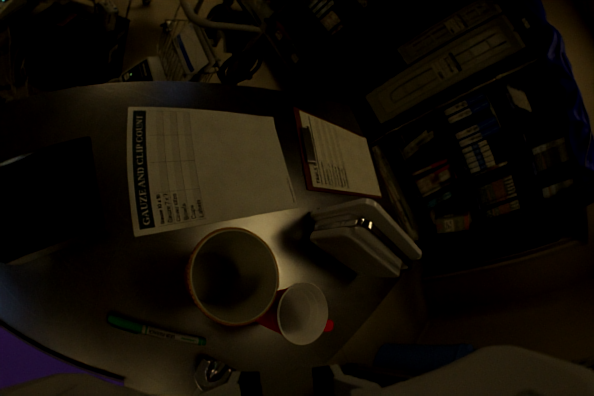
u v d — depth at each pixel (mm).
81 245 181
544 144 885
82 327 150
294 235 418
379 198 677
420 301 2523
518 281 1846
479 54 953
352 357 1509
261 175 406
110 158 232
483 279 2146
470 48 971
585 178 701
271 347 314
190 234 291
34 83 467
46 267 137
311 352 357
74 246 174
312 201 478
